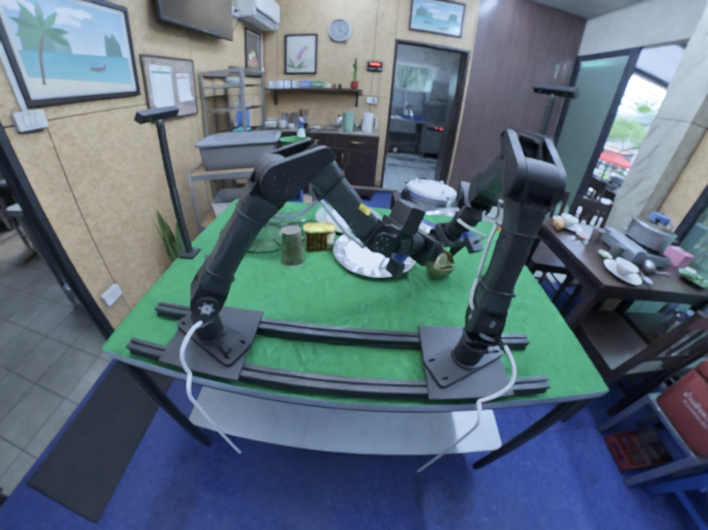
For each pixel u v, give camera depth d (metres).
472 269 0.842
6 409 0.813
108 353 0.485
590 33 1.935
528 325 0.629
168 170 0.643
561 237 1.183
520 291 0.752
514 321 0.643
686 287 0.847
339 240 0.899
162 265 1.679
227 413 0.886
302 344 0.569
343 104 3.022
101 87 0.915
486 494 0.801
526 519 0.698
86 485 0.678
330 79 2.847
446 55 4.896
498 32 2.244
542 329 0.615
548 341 0.579
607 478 0.764
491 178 0.451
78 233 0.966
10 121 0.584
